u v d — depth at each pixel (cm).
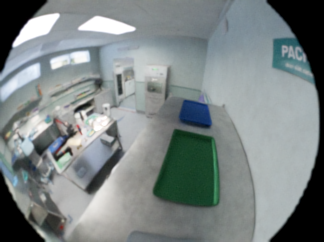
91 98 286.6
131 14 87.8
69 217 68.5
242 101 44.3
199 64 229.8
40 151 150.9
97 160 174.7
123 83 439.2
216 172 25.3
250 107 35.5
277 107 16.2
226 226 10.9
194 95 282.7
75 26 69.2
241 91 45.8
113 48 274.1
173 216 16.3
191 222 14.5
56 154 73.4
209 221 13.7
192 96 286.6
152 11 82.7
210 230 11.4
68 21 44.5
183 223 14.5
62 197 96.0
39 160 88.6
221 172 25.9
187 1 49.2
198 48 205.8
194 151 33.7
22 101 76.5
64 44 119.9
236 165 27.2
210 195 19.9
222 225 11.6
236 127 48.3
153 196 20.9
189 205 18.5
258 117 28.2
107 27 121.0
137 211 17.2
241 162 27.9
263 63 21.0
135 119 344.8
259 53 21.7
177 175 26.1
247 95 38.7
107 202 17.8
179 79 273.0
